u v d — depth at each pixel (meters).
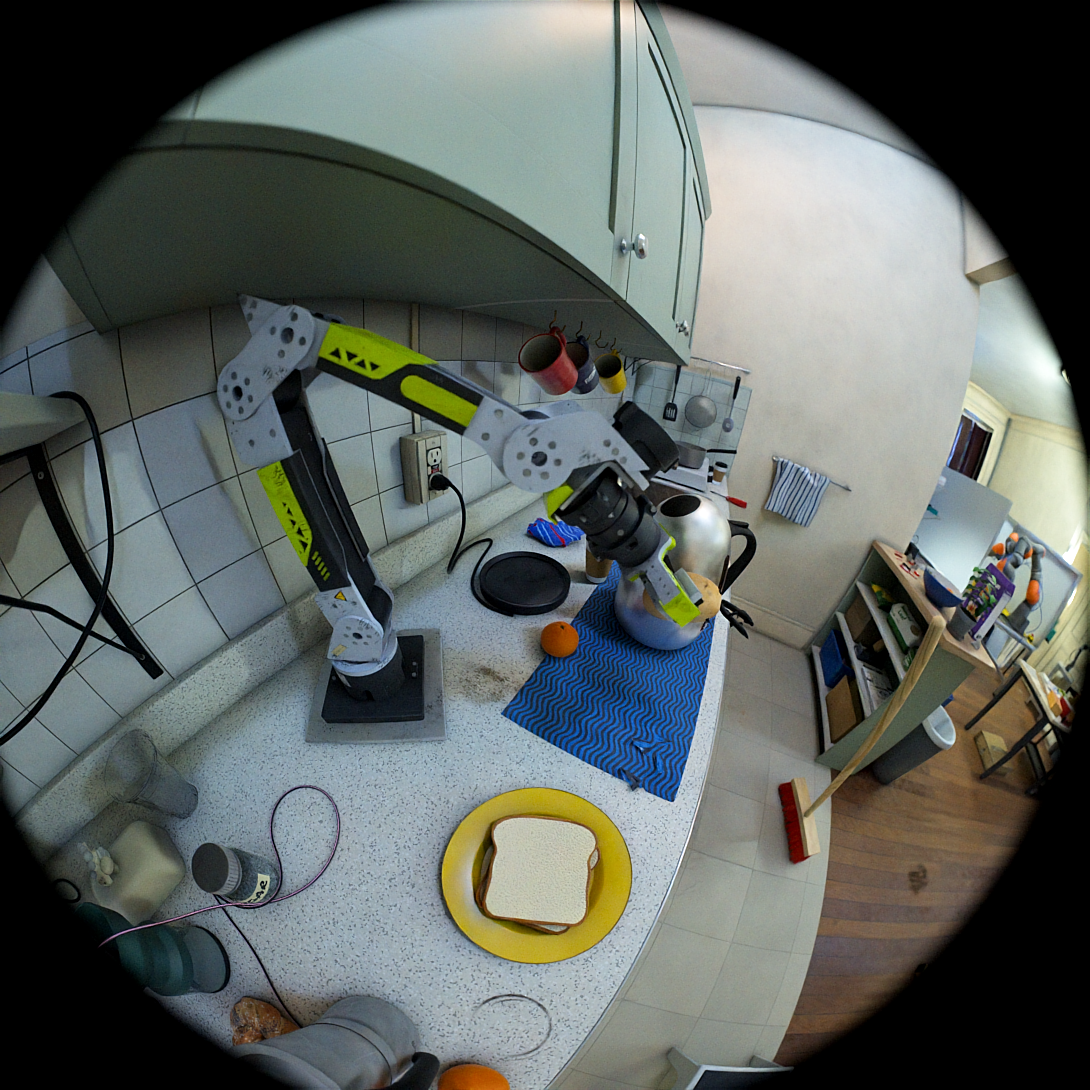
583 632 0.533
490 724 0.385
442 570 0.656
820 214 0.518
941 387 0.549
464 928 0.171
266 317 0.138
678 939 0.513
